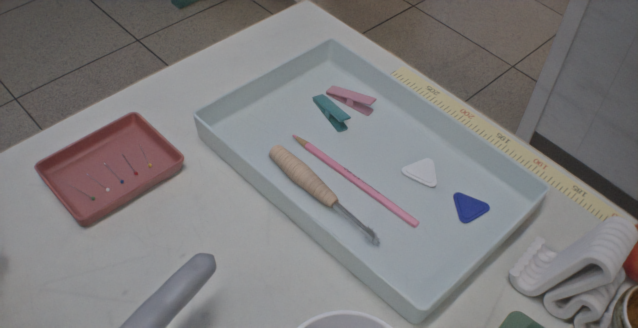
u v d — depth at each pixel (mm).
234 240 584
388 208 615
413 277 567
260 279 558
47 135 652
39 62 1986
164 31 2138
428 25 2282
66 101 1876
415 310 516
